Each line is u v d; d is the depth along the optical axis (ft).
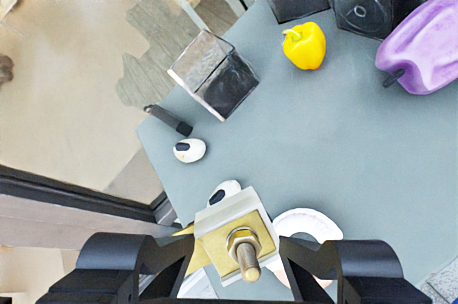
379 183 0.833
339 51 1.087
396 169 0.824
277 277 0.839
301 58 1.009
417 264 0.714
